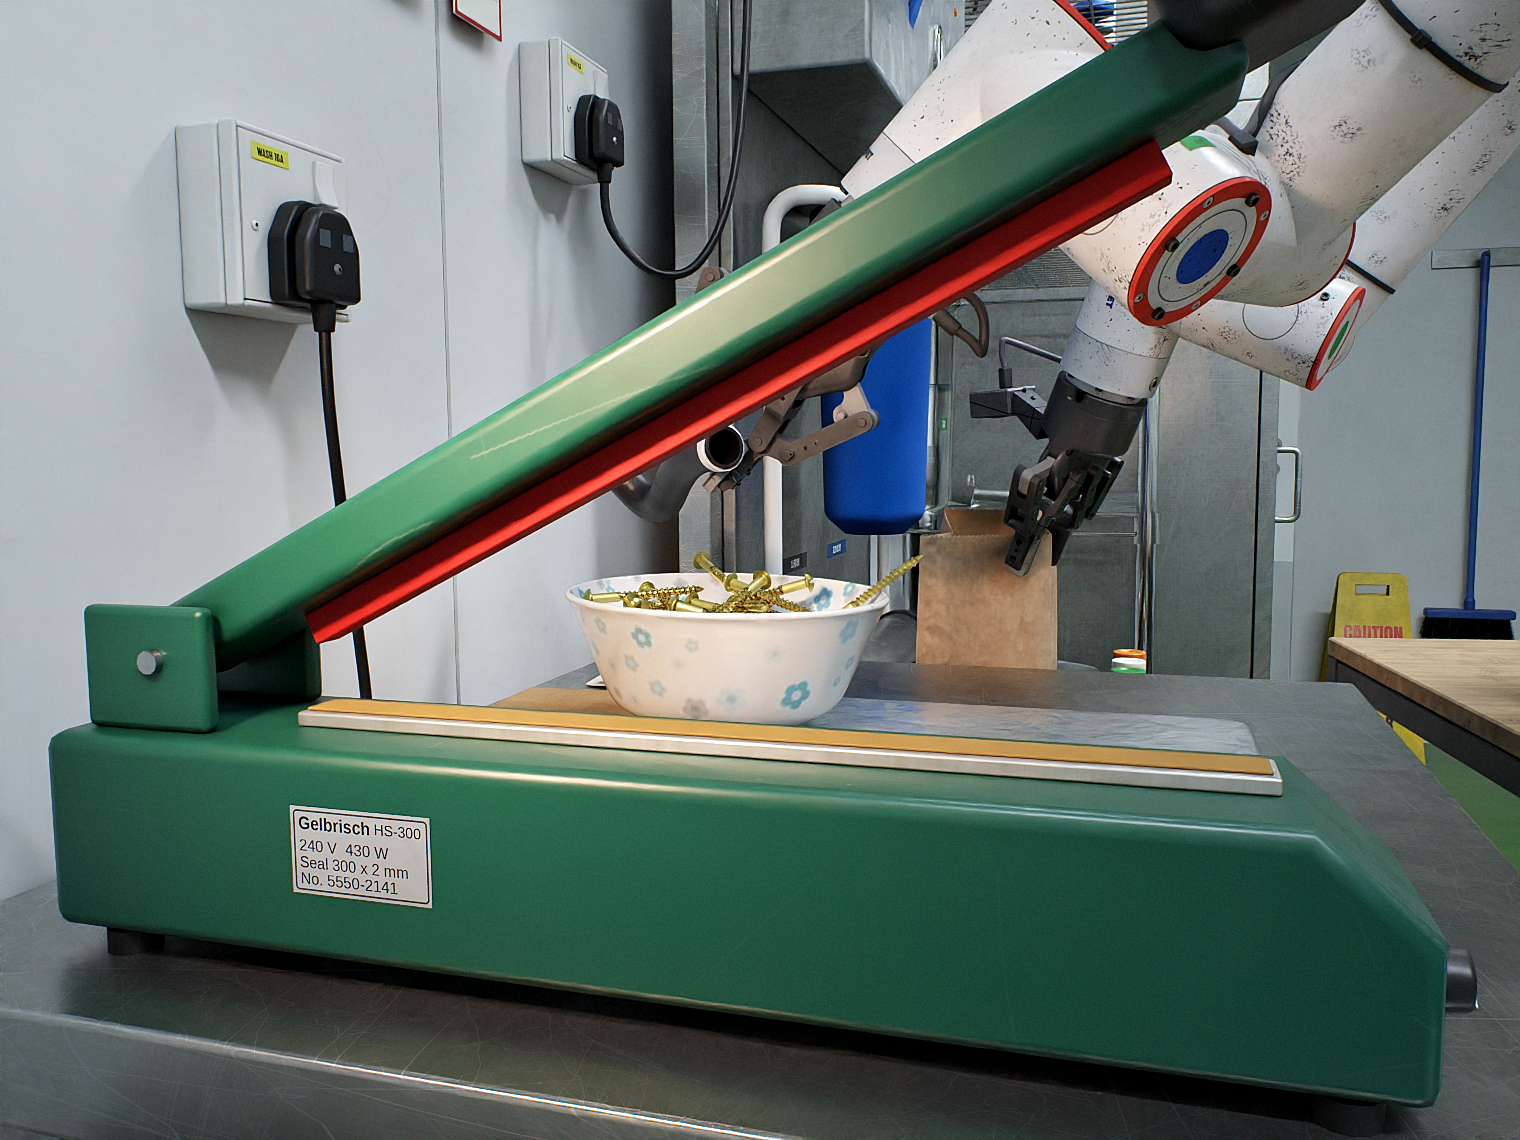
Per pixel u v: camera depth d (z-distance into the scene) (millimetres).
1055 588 1138
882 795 328
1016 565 1035
